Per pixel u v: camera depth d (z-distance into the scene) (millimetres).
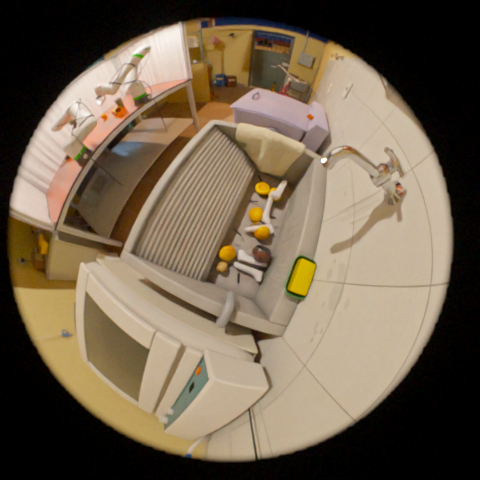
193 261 507
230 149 561
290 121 452
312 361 163
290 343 269
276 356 283
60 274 475
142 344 228
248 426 98
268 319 343
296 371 178
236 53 968
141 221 389
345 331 140
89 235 734
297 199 550
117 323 235
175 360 242
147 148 1221
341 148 128
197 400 138
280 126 493
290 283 335
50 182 470
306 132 464
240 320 333
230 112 1679
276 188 664
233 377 173
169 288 349
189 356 231
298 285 316
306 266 326
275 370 240
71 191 435
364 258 173
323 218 393
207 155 505
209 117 1643
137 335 233
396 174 94
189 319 357
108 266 365
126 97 727
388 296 88
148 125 1349
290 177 651
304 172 558
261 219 659
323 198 409
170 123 1322
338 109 321
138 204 1320
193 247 505
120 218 1289
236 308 360
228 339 326
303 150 451
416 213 55
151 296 375
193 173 483
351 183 263
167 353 227
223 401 138
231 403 136
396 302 68
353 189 252
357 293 159
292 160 527
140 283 417
